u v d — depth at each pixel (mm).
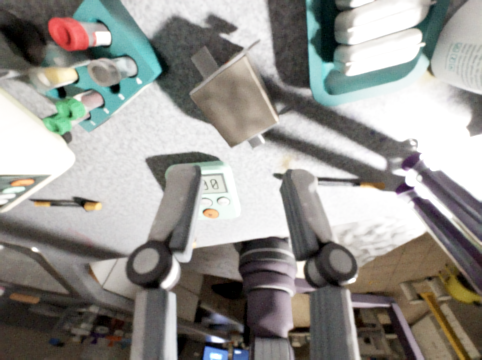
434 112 139
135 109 152
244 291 353
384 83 114
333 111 144
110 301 723
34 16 110
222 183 182
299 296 3409
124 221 274
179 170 70
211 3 104
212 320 1591
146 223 274
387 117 144
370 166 179
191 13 108
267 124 125
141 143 175
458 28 94
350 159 174
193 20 110
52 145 143
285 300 316
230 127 128
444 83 124
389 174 184
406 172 181
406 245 1959
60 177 215
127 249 343
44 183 156
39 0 105
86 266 501
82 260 401
